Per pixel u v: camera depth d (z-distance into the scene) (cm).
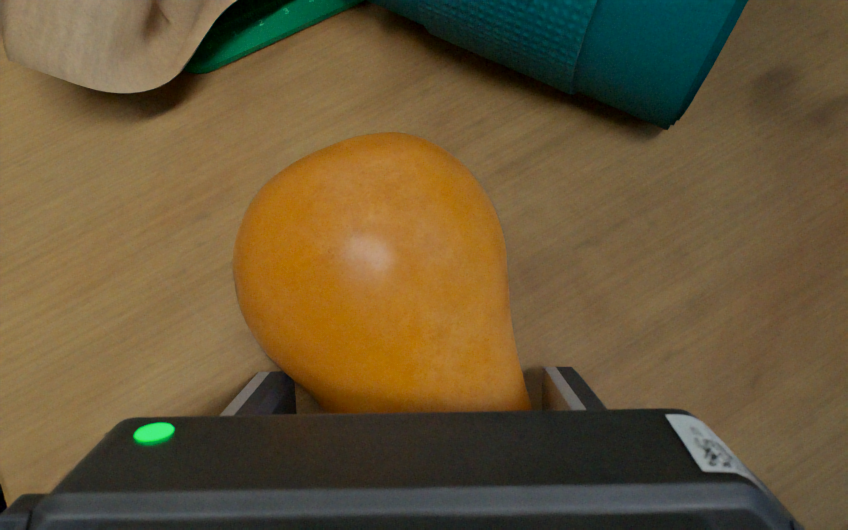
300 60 23.7
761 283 19.7
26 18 19.0
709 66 17.3
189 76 23.7
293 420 10.5
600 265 20.2
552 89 22.6
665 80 17.6
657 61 17.2
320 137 22.4
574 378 15.9
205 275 20.8
